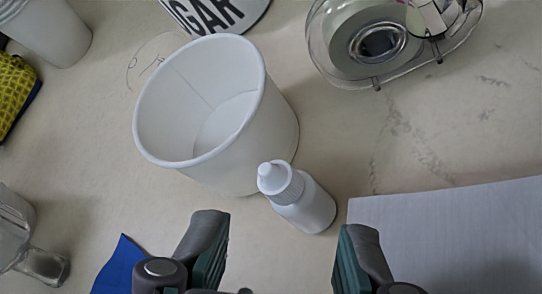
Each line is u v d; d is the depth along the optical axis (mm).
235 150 242
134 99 401
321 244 229
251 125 242
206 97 323
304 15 353
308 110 294
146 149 264
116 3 534
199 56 307
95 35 513
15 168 432
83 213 342
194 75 314
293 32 348
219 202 284
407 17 239
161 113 303
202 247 132
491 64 239
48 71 521
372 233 143
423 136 237
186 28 383
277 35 356
